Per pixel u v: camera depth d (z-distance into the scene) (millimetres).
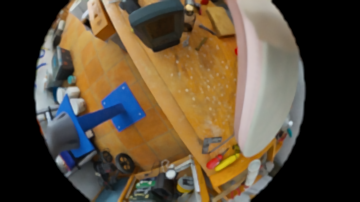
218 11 258
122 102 1195
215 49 295
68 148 315
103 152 1156
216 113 306
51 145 164
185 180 866
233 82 298
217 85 301
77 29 1199
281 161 244
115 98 1198
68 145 316
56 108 828
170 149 1211
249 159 263
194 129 312
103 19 307
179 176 1005
